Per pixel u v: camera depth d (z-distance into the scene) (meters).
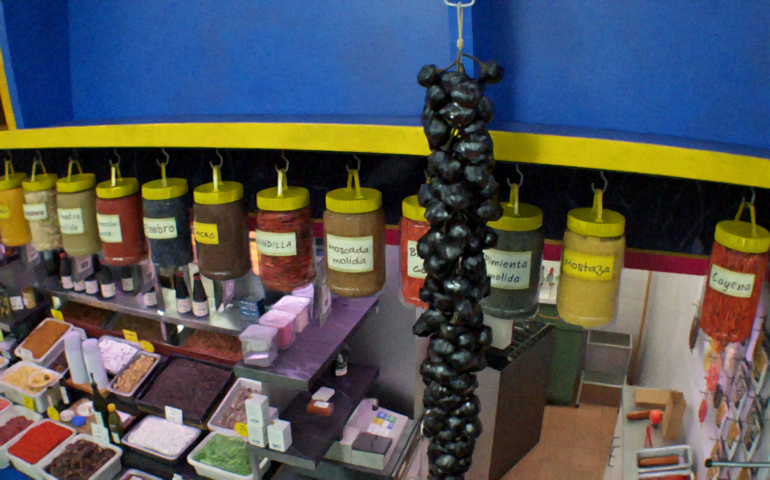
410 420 2.620
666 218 1.610
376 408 2.597
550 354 3.678
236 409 2.756
